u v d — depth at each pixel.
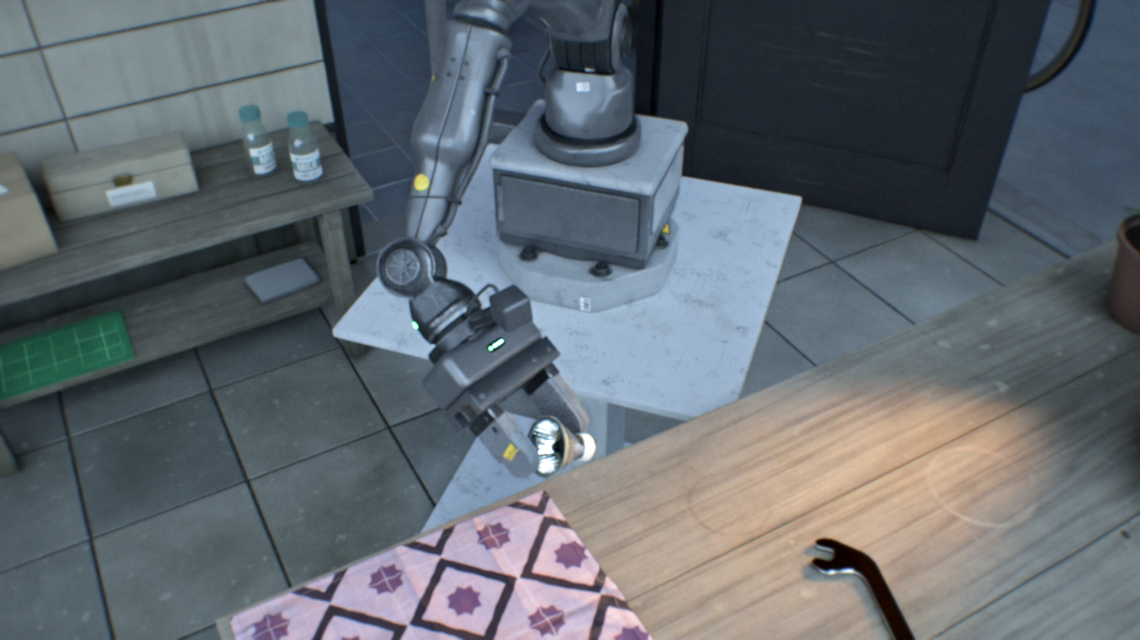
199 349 2.215
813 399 1.000
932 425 0.969
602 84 1.115
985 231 2.551
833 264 2.444
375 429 2.012
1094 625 0.789
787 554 0.849
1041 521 0.873
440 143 0.775
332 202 1.914
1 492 1.886
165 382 2.129
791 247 2.502
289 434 2.004
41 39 1.826
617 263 1.210
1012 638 0.781
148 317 2.064
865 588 0.821
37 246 1.754
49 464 1.943
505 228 1.233
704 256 1.308
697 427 0.971
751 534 0.867
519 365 0.777
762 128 2.580
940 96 2.333
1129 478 0.911
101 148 1.894
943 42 2.255
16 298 1.706
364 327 1.199
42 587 1.713
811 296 2.343
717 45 2.493
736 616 0.802
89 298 2.174
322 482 1.900
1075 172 2.781
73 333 2.021
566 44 1.081
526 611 0.806
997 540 0.858
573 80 1.122
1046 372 1.028
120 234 1.830
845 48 2.360
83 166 1.840
